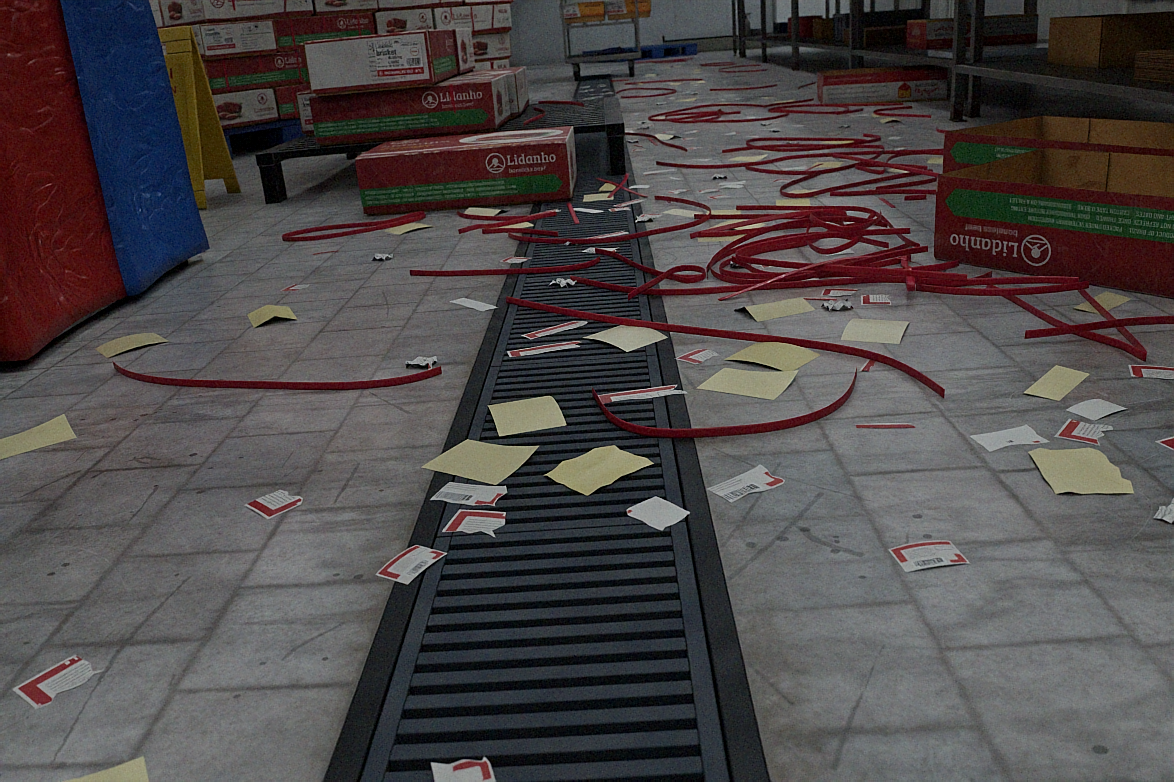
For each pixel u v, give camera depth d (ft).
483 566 2.901
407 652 2.520
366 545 3.077
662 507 3.157
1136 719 2.056
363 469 3.628
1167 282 4.783
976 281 5.130
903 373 4.119
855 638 2.424
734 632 2.492
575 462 3.517
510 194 8.765
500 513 3.207
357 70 9.703
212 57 14.278
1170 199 4.651
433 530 3.137
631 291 5.655
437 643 2.552
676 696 2.284
